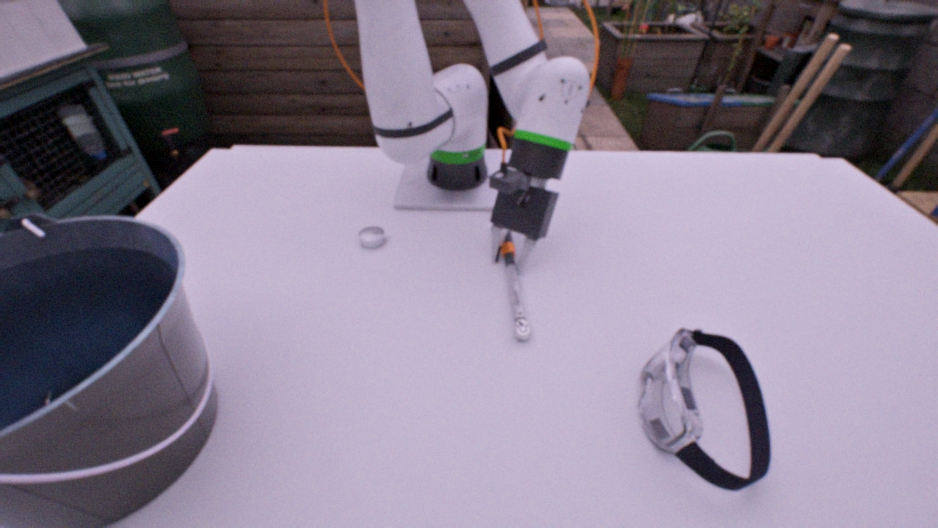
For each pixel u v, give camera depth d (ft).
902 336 2.185
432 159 3.214
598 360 2.075
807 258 2.673
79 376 1.897
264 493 1.607
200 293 2.446
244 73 7.309
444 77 2.750
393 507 1.568
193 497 1.597
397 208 3.120
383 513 1.553
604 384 1.970
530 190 2.398
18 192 3.924
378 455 1.718
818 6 8.832
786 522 1.526
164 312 1.286
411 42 2.231
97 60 5.182
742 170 3.571
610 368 2.039
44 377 1.794
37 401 1.780
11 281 1.642
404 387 1.961
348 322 2.271
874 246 2.765
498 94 8.720
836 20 7.678
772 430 1.794
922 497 1.589
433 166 3.240
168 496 1.600
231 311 2.336
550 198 2.342
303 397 1.923
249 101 7.615
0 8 3.677
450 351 2.120
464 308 2.348
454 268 2.609
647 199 3.220
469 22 6.733
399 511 1.558
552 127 2.219
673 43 11.136
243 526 1.521
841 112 7.842
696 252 2.723
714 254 2.707
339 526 1.520
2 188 3.784
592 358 2.084
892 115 8.335
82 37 5.009
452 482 1.636
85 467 1.259
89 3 4.875
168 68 5.683
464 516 1.544
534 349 2.128
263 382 1.984
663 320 2.275
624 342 2.161
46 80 4.166
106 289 1.812
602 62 12.438
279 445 1.751
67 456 1.190
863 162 8.737
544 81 2.194
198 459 1.707
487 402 1.900
